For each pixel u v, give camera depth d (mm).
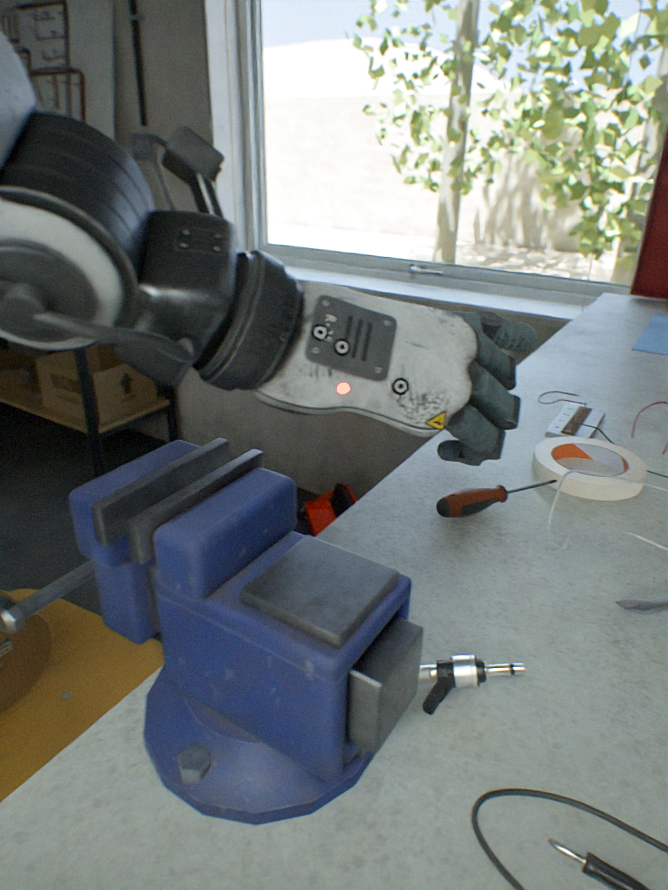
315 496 2378
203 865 303
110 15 2081
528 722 381
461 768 352
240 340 258
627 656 433
